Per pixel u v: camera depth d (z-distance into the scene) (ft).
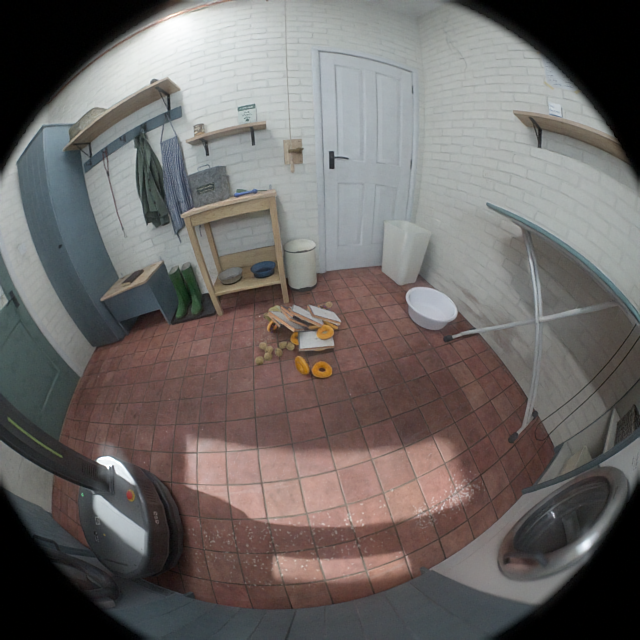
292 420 2.780
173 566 0.790
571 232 1.075
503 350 3.167
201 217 3.025
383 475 2.110
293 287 5.216
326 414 2.839
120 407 2.634
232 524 1.600
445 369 3.267
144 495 1.154
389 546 1.361
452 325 4.134
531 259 1.701
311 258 4.708
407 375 3.254
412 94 2.370
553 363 1.876
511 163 1.629
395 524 1.584
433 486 1.869
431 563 1.023
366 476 2.127
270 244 5.017
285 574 1.128
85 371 3.164
